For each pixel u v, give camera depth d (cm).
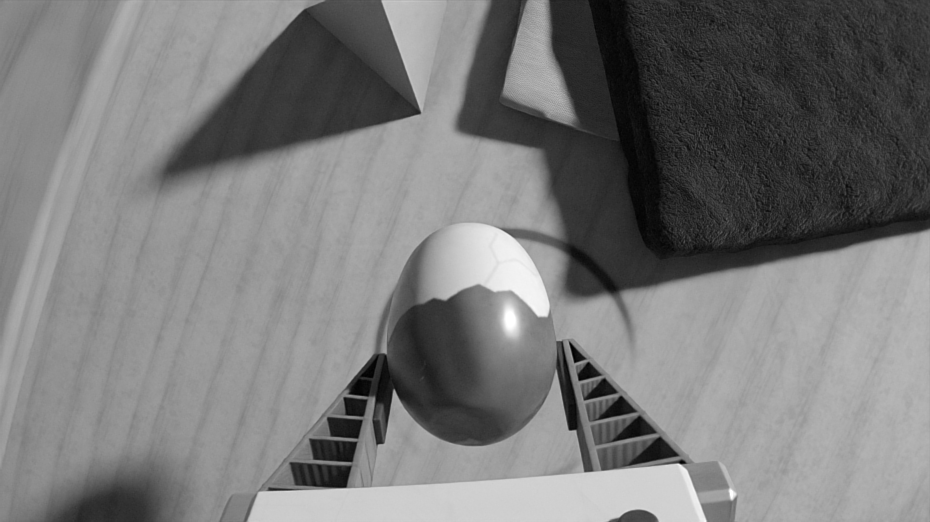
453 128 28.3
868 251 28.3
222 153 28.4
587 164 28.3
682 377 28.6
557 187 28.3
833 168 26.3
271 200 28.5
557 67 27.5
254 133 28.4
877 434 28.7
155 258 28.7
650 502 11.7
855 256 28.3
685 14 26.0
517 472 28.9
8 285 21.9
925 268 28.3
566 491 12.2
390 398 19.8
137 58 28.3
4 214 21.7
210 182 28.5
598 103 27.6
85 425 29.1
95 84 21.7
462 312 18.0
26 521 29.4
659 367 28.6
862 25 25.9
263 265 28.6
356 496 12.5
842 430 28.7
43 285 23.0
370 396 18.7
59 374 29.0
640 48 26.0
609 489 12.1
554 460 28.9
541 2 27.0
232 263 28.7
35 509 29.3
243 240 28.6
